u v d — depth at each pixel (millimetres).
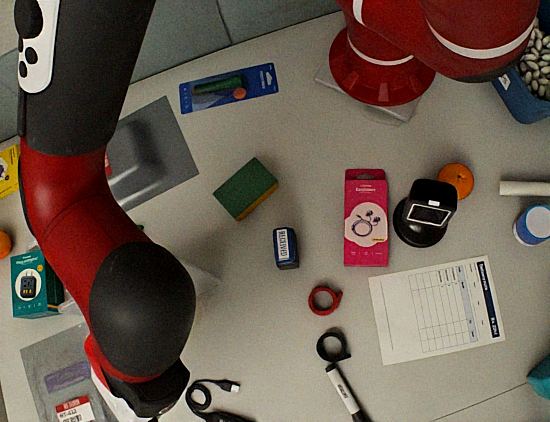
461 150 776
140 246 354
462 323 693
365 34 683
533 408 635
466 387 664
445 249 732
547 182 735
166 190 837
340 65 834
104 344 343
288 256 702
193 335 754
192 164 844
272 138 836
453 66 441
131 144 827
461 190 711
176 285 342
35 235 372
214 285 753
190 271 620
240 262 779
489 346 676
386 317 715
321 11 890
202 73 902
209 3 781
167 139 867
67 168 351
